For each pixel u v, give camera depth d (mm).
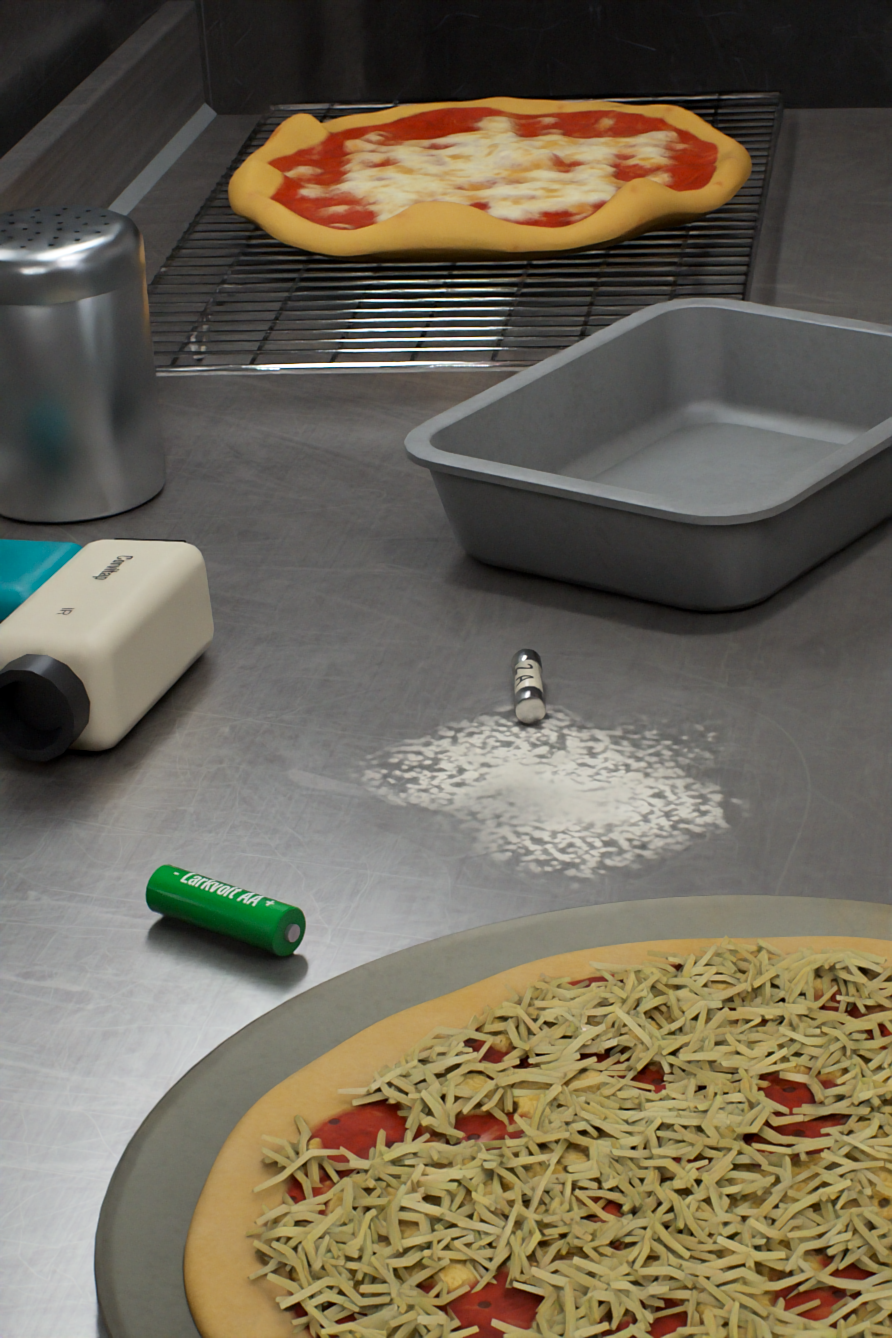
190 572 1139
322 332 1414
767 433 1310
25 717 1092
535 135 1630
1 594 1127
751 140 1627
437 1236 808
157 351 1401
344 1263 799
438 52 2535
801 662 1130
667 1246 803
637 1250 798
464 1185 830
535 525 1187
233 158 1663
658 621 1167
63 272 1242
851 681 1114
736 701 1106
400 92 2409
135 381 1275
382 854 1024
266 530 1265
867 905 956
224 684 1143
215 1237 826
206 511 1286
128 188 1663
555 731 1094
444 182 1562
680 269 1461
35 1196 867
